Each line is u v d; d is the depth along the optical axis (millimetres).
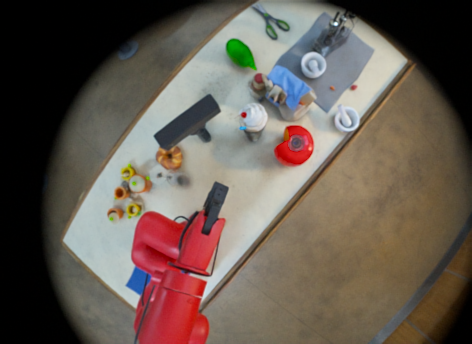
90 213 787
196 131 615
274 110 772
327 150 797
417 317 1521
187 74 742
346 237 1617
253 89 760
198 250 304
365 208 1596
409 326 1527
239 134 778
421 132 1544
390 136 1539
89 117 1426
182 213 803
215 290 844
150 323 263
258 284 1632
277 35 725
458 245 1600
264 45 740
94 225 793
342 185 1569
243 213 812
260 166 794
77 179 1479
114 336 1645
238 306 1647
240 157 787
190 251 300
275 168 797
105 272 818
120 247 808
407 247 1650
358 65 758
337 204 1584
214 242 319
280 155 692
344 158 1546
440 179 1596
